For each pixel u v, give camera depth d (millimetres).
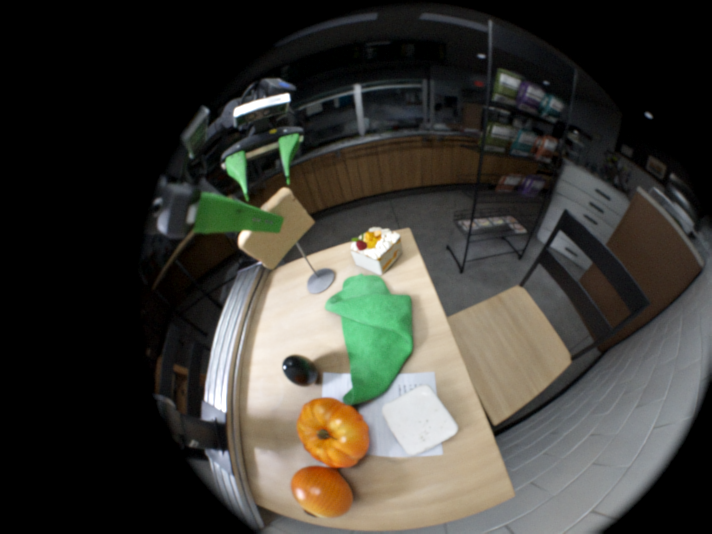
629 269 604
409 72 2058
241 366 217
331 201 1750
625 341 660
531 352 538
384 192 1932
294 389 217
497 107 542
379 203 2018
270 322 286
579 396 529
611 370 497
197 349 286
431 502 129
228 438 97
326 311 305
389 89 2410
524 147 648
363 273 357
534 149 698
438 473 159
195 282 526
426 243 1541
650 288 462
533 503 121
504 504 155
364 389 207
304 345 264
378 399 223
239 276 318
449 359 260
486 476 151
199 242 976
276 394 205
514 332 585
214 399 129
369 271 360
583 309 443
